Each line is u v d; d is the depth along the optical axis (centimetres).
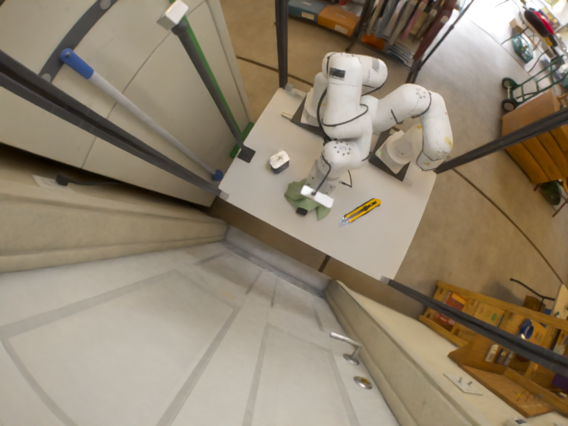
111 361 22.4
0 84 6.2
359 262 93.8
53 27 15.6
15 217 18.2
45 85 12.4
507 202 167.1
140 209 61.3
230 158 150.8
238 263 124.1
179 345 36.3
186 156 97.4
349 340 65.9
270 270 148.6
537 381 44.8
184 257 84.7
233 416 25.6
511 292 162.8
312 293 142.9
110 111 45.7
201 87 78.5
